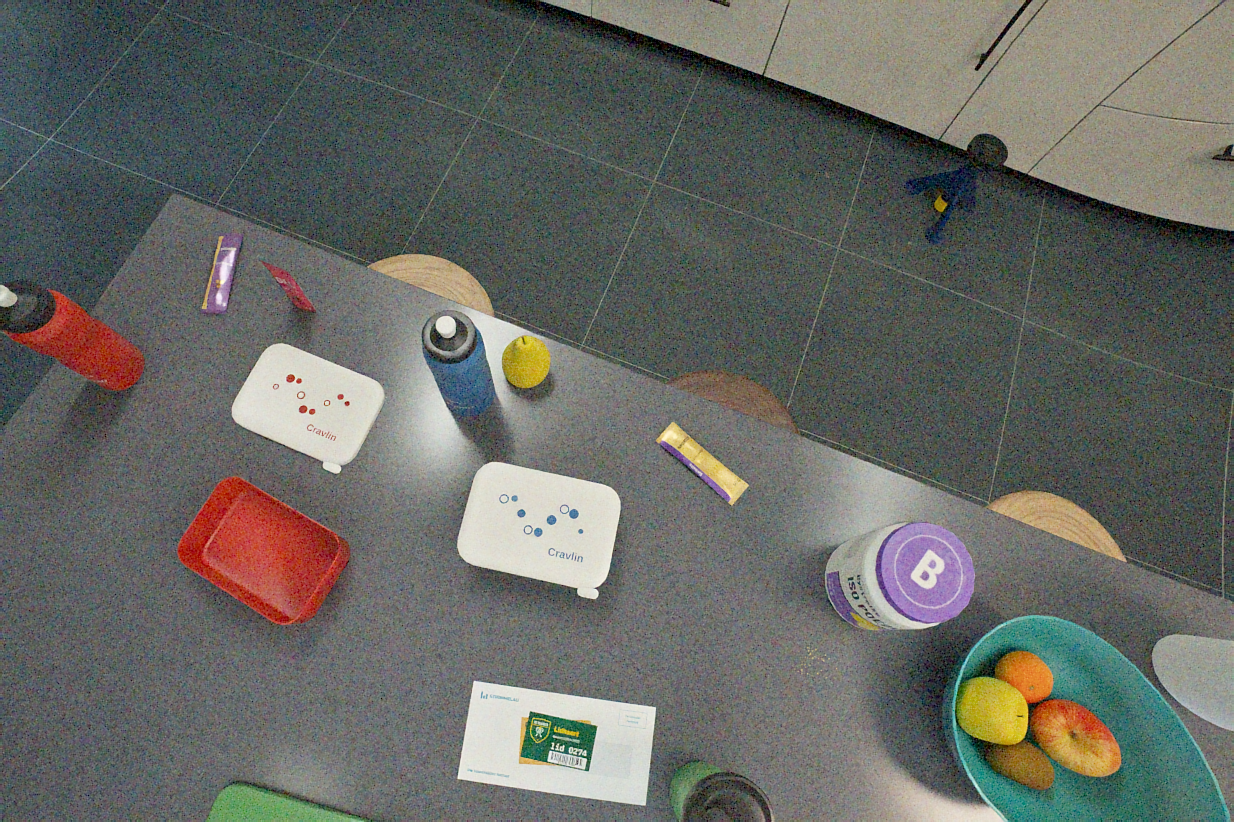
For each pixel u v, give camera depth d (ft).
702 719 2.858
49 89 7.342
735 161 7.430
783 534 3.124
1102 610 3.072
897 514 3.178
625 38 7.924
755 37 7.016
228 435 3.154
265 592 2.932
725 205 7.244
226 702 2.786
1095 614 3.065
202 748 2.725
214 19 7.784
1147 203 6.962
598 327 6.725
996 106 6.614
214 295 3.332
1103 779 2.757
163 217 3.508
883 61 6.680
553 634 2.941
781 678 2.924
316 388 3.220
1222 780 2.896
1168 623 3.071
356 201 7.059
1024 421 6.609
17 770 2.699
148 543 2.977
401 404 3.240
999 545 3.150
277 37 7.732
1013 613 3.051
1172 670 2.936
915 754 2.842
